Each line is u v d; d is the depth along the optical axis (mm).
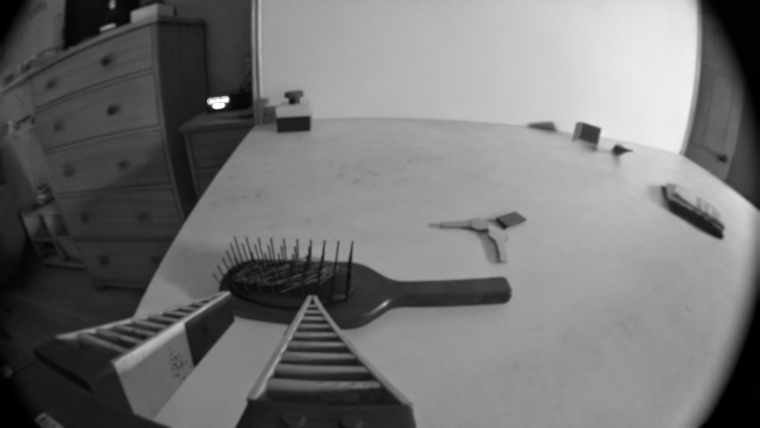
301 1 547
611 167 530
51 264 1243
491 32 621
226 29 1128
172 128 923
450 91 693
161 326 87
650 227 309
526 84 697
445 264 257
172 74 869
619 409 113
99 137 820
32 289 1002
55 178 844
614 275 231
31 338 727
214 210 324
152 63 746
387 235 294
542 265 252
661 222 322
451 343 185
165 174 944
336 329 100
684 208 333
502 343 181
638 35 612
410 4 576
